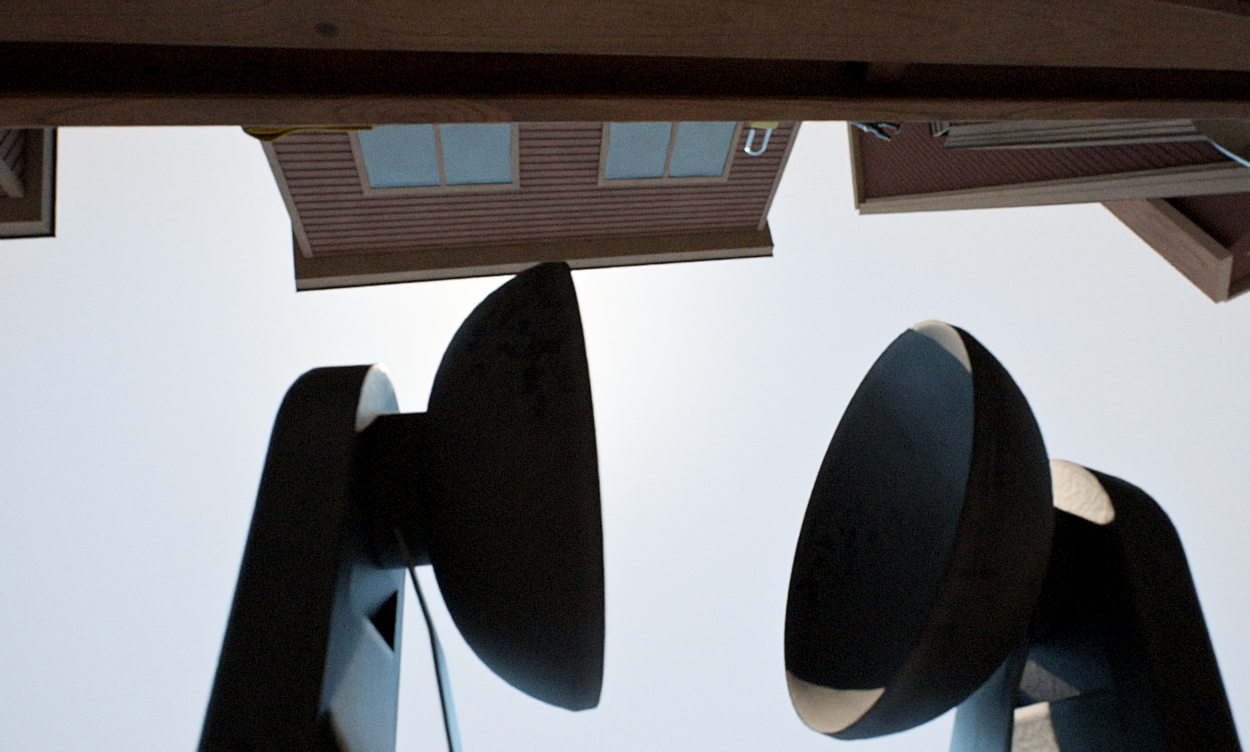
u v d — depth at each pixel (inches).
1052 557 2.00
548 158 275.36
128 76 23.81
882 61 31.18
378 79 26.24
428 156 259.83
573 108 28.07
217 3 22.16
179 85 23.91
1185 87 39.16
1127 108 37.10
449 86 26.67
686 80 30.12
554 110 27.91
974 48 31.84
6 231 230.23
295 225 268.95
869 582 2.70
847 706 2.14
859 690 2.22
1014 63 33.25
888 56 30.93
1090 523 1.99
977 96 33.83
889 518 2.77
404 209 277.29
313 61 26.44
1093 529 1.97
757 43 28.62
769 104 30.53
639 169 292.83
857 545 2.84
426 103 26.16
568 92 27.75
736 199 323.32
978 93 34.11
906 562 2.61
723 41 28.13
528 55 29.50
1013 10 30.64
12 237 231.80
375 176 260.86
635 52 27.51
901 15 29.32
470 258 302.94
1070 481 2.16
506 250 308.32
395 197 271.39
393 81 26.30
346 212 270.89
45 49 24.20
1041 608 1.99
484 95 26.65
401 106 25.99
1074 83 37.01
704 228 334.66
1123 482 2.08
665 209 316.63
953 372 2.31
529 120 27.99
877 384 2.78
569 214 303.56
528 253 310.67
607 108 28.50
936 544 2.51
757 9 27.33
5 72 22.90
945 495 2.52
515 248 309.69
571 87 28.08
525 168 276.55
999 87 35.06
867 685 2.23
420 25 24.40
